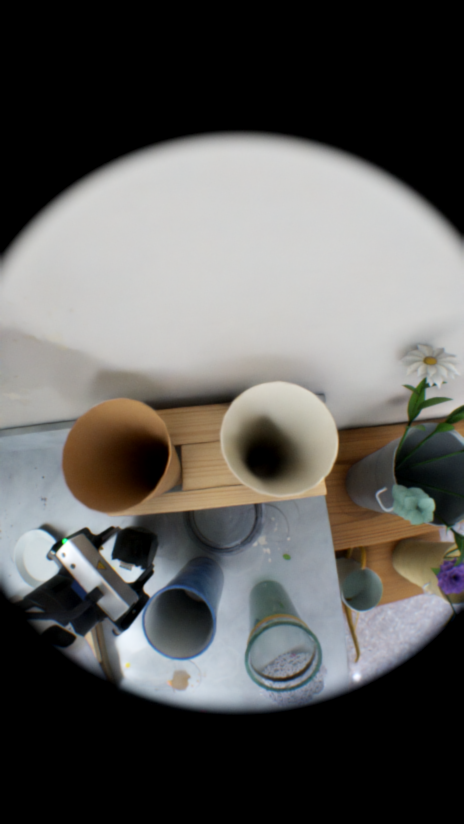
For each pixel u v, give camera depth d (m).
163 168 0.095
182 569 0.324
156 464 0.338
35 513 0.413
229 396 0.352
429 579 0.520
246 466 0.293
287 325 0.217
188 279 0.160
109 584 0.227
